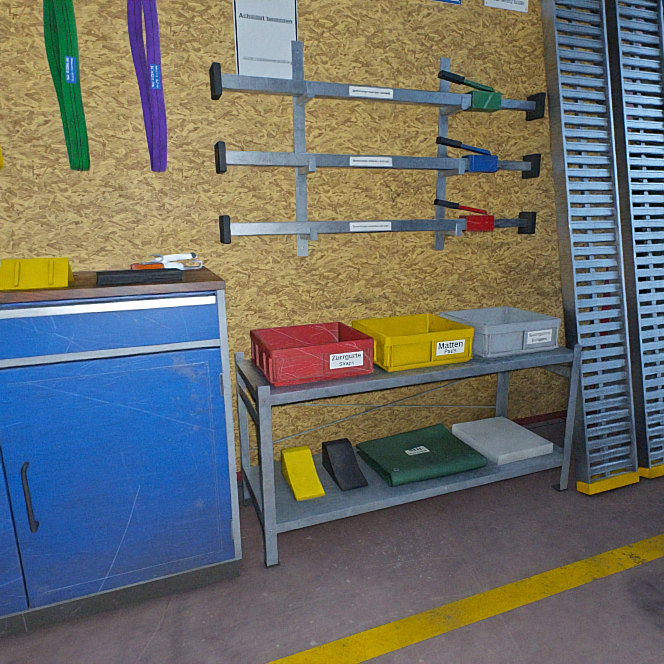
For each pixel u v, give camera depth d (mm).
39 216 1468
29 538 1203
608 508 1803
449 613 1336
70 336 1144
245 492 1882
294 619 1325
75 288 1135
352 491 1683
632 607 1348
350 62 1696
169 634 1283
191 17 1499
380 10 1695
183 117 1549
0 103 1379
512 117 1965
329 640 1257
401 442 1956
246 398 1601
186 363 1249
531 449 1885
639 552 1565
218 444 1325
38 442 1165
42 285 1140
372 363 1580
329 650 1227
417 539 1646
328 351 1498
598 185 1912
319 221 1684
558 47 1972
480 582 1449
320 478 1770
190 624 1314
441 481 1738
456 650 1223
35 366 1135
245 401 1625
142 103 1468
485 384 2201
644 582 1439
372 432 2043
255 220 1694
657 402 2021
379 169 1814
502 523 1725
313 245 1785
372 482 1738
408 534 1673
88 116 1459
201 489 1334
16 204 1441
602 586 1426
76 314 1139
